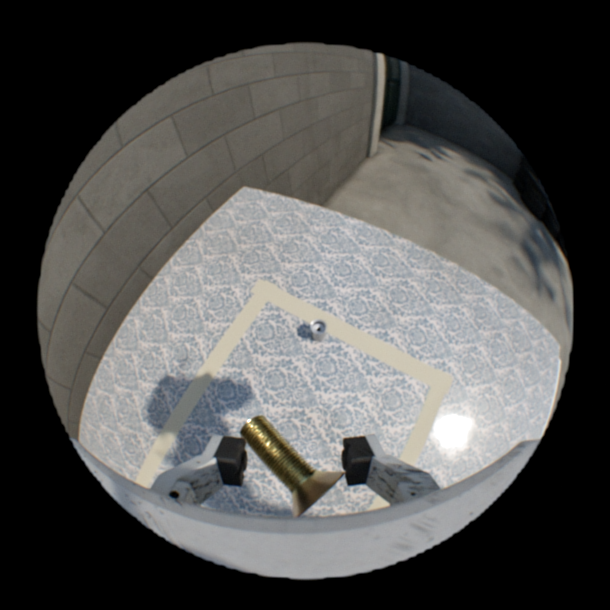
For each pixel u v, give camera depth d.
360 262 0.496
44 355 0.267
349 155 1.811
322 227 0.552
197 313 0.465
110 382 0.398
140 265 0.644
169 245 0.729
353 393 0.376
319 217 0.569
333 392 0.379
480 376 0.361
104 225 0.439
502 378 0.350
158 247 0.685
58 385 0.353
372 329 0.426
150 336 0.448
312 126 1.085
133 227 0.548
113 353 0.432
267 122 0.788
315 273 0.490
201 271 0.516
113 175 0.375
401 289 0.460
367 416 0.356
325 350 0.414
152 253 0.672
